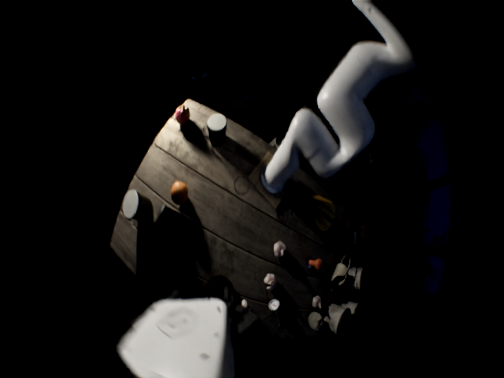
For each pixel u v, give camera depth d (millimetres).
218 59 1390
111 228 545
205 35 921
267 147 553
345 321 387
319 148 235
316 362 1077
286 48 1391
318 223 536
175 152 380
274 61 1845
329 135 229
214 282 307
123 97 410
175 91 1064
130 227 248
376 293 2053
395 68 59
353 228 701
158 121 996
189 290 306
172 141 381
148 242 197
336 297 533
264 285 411
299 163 332
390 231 1651
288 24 1226
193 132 426
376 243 1111
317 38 1274
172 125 390
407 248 3379
